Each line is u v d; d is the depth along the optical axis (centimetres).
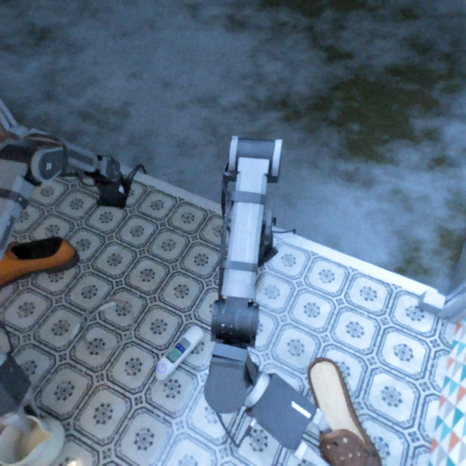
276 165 64.0
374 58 288.8
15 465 72.1
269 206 224.7
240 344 61.0
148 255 104.2
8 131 125.1
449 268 201.1
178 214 111.0
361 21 311.3
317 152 245.2
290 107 267.3
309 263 101.5
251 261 61.4
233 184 234.2
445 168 234.4
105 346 91.8
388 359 88.6
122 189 112.3
